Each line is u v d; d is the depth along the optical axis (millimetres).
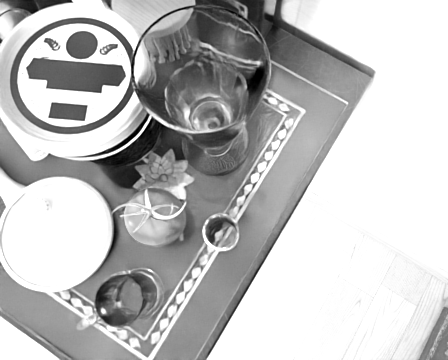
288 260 1068
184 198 395
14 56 299
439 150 504
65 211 378
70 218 376
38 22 301
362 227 1070
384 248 1073
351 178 782
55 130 282
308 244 1077
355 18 378
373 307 1039
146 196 301
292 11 422
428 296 1044
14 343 1028
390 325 1029
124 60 294
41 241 372
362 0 353
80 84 290
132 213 313
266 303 1044
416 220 788
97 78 291
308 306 1041
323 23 410
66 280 364
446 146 487
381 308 1038
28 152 384
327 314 1036
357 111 533
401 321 1031
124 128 284
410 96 438
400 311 1036
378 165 653
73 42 298
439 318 1024
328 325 1030
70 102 287
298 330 1028
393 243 1038
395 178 661
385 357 1012
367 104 503
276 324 1032
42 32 300
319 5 390
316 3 390
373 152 619
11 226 375
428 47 358
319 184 947
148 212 308
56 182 384
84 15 303
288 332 1027
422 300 1042
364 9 361
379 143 580
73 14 303
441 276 1046
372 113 515
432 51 360
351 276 1057
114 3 332
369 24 374
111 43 297
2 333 1033
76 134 282
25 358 1019
